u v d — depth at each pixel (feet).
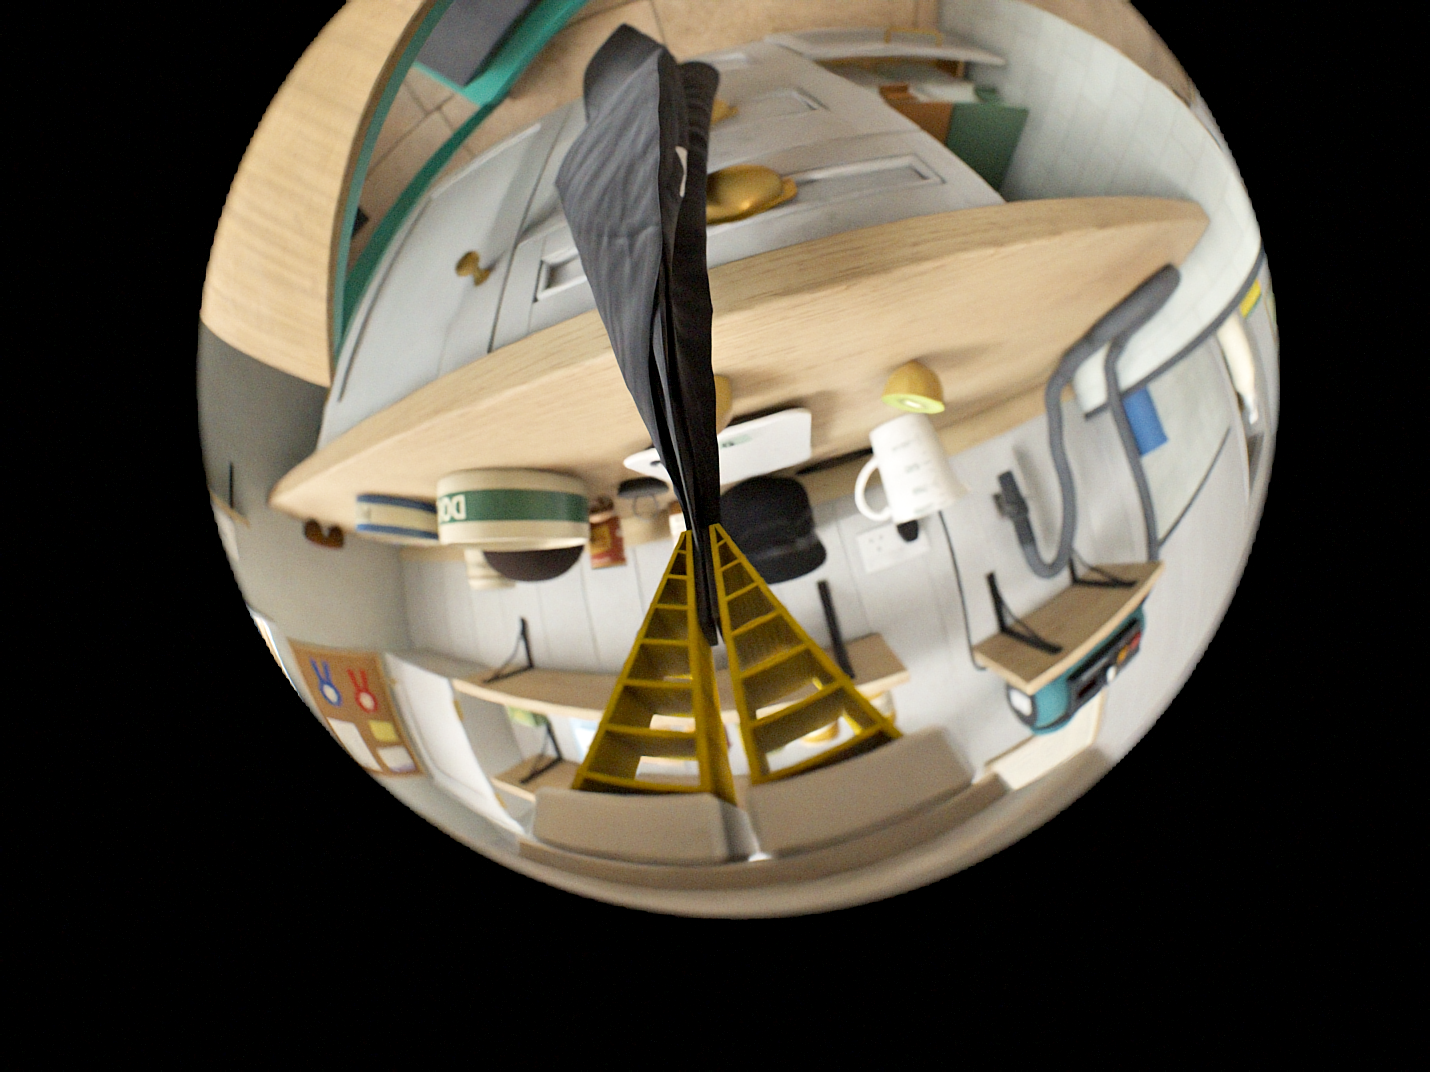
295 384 1.577
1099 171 1.154
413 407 0.604
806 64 1.301
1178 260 0.699
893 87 1.466
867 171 0.820
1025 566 1.659
